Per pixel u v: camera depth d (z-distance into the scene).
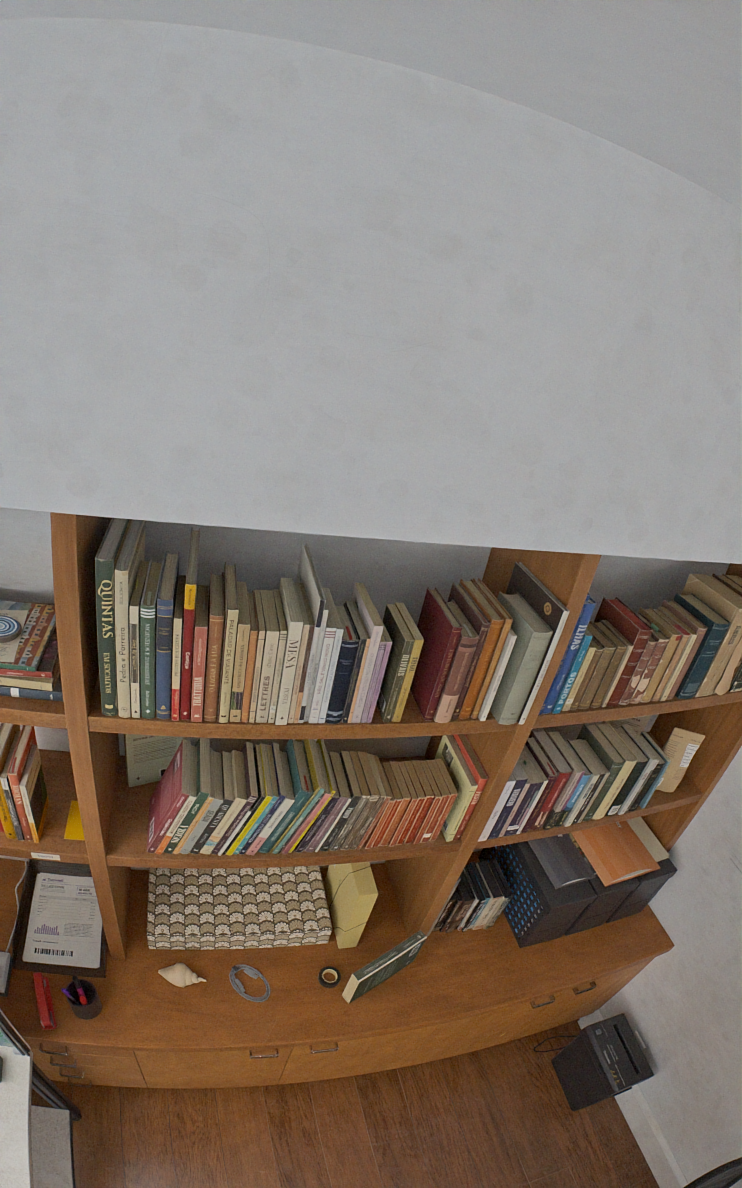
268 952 1.310
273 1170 1.050
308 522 0.511
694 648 1.130
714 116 0.303
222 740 1.329
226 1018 1.100
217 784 1.048
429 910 1.319
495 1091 1.394
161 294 0.410
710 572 1.468
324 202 0.407
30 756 0.995
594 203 0.444
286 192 0.398
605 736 1.325
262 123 0.373
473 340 0.475
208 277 0.413
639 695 1.145
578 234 0.453
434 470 0.516
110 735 1.129
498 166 0.418
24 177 0.350
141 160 0.366
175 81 0.346
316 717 0.962
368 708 0.977
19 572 1.059
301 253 0.419
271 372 0.452
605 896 1.362
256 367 0.448
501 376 0.493
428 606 1.056
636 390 0.527
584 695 1.104
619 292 0.482
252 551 1.148
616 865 1.408
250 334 0.437
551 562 1.028
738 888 1.235
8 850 0.959
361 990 1.192
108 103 0.342
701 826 1.439
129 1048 0.968
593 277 0.472
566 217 0.445
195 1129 1.152
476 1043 1.427
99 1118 1.097
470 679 1.001
